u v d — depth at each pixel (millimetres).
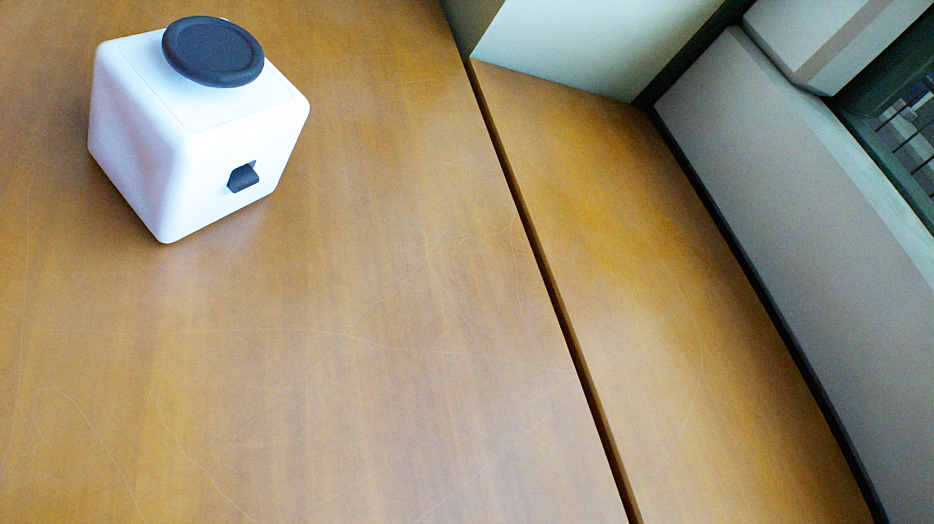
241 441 99
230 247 125
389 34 219
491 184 184
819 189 203
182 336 107
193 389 101
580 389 143
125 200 120
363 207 151
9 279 98
